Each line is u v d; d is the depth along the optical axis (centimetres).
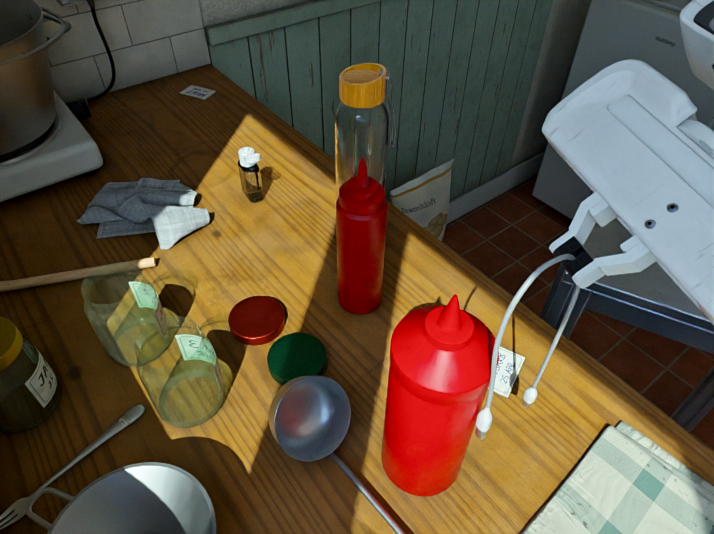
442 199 165.2
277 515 48.0
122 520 44.2
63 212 77.8
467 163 200.0
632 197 32.9
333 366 59.4
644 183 32.8
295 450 51.1
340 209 54.8
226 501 48.8
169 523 44.4
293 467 51.2
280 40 120.7
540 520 47.3
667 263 30.7
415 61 151.6
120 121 96.2
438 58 156.9
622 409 56.1
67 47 94.8
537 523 47.1
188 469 50.9
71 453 51.9
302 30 122.8
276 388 57.3
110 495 44.0
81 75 98.9
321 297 66.7
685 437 53.9
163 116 97.6
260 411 55.4
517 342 62.1
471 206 219.4
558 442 53.3
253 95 124.6
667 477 50.1
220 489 49.6
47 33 91.7
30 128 75.5
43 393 52.5
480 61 170.0
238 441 53.0
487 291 67.8
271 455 52.0
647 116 34.2
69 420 54.4
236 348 61.0
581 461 51.6
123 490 44.3
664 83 32.9
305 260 71.3
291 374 57.0
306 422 53.4
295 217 77.7
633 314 68.7
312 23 123.4
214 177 84.4
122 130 94.0
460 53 161.8
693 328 65.8
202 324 63.4
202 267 70.2
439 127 176.4
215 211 78.4
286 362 58.1
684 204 31.0
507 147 211.8
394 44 143.0
